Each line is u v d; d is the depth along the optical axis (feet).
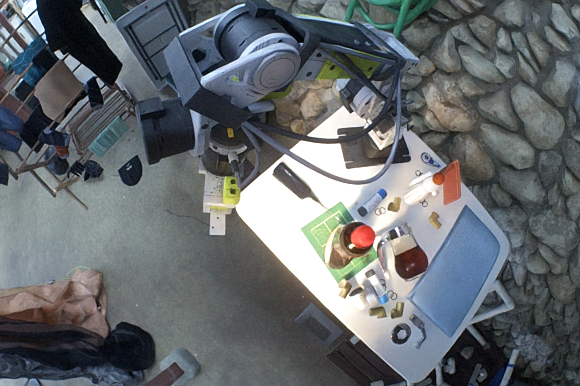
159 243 4.934
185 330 4.411
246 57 0.530
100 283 4.229
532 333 2.814
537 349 2.799
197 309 4.558
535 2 0.894
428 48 2.163
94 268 4.686
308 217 2.119
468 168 2.663
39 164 3.674
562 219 1.783
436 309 1.812
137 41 4.639
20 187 5.247
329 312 4.594
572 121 1.158
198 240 4.978
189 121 0.700
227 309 4.582
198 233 5.021
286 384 4.125
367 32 0.827
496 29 1.419
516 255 2.644
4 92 3.003
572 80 0.950
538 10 0.912
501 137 2.053
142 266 4.771
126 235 4.958
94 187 5.284
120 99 6.099
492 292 3.416
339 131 2.327
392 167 2.265
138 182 5.334
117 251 4.840
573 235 1.654
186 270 4.788
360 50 0.651
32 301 2.140
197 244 4.953
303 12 3.002
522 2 1.003
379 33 0.947
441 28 1.910
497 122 1.999
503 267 2.999
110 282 4.617
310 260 2.015
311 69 0.707
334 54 0.665
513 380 3.523
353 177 2.229
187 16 5.382
